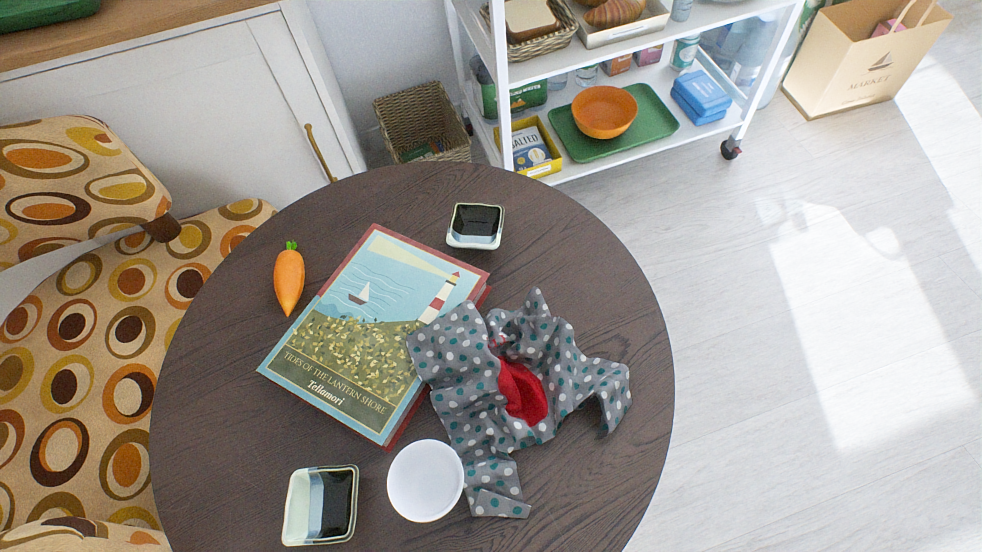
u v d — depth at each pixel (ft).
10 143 2.494
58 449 2.607
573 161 4.540
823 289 4.281
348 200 2.805
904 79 5.091
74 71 2.737
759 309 4.232
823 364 3.960
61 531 1.629
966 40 5.676
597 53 3.530
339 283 2.378
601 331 2.298
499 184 2.782
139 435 2.626
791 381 3.911
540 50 3.496
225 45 2.878
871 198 4.709
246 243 2.705
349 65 4.652
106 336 2.932
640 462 2.004
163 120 3.132
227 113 3.230
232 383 2.304
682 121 4.687
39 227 2.841
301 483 1.997
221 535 1.984
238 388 2.289
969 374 3.842
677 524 3.477
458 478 1.903
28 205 2.714
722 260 4.494
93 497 2.480
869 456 3.605
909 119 5.158
